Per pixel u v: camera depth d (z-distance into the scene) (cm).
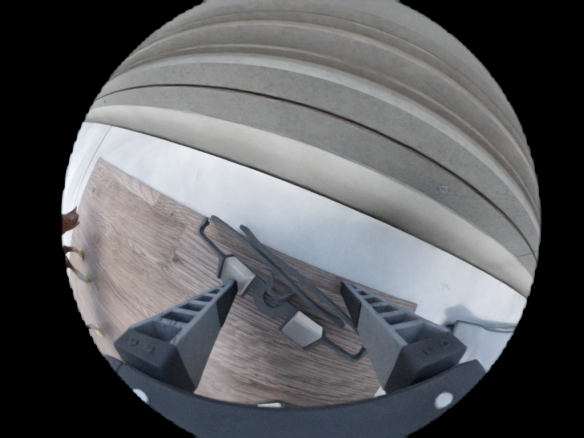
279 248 14.6
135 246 13.8
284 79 7.9
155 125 19.5
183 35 7.0
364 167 13.4
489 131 6.4
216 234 14.4
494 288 13.8
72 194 15.2
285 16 6.3
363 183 15.6
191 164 16.2
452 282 14.1
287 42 7.5
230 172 16.1
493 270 17.7
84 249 13.1
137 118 18.7
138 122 20.0
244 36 7.4
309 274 13.9
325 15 6.0
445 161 8.2
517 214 7.1
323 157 14.5
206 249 14.1
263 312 12.6
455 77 5.8
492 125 5.9
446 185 9.8
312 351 12.4
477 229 12.6
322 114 9.5
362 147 10.7
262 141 15.6
